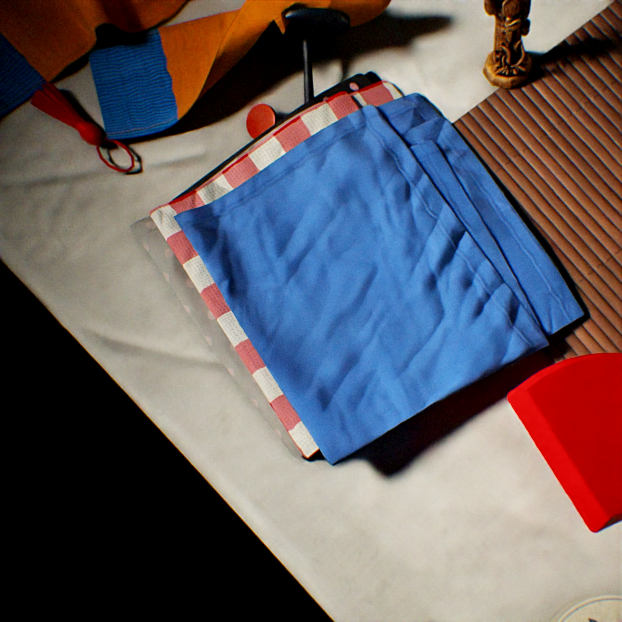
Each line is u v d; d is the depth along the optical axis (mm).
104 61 584
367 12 557
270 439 534
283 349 524
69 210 565
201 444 533
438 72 583
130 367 544
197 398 539
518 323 529
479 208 549
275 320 530
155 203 566
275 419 525
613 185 561
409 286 535
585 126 569
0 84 581
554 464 479
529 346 526
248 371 532
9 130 577
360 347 528
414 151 553
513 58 560
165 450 1351
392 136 552
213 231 539
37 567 1318
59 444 1354
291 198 545
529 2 530
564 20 590
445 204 544
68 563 1318
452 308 531
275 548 524
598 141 567
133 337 548
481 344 525
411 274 537
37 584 1313
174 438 538
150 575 1313
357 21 568
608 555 518
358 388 520
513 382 540
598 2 592
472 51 586
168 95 578
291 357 523
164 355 545
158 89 580
